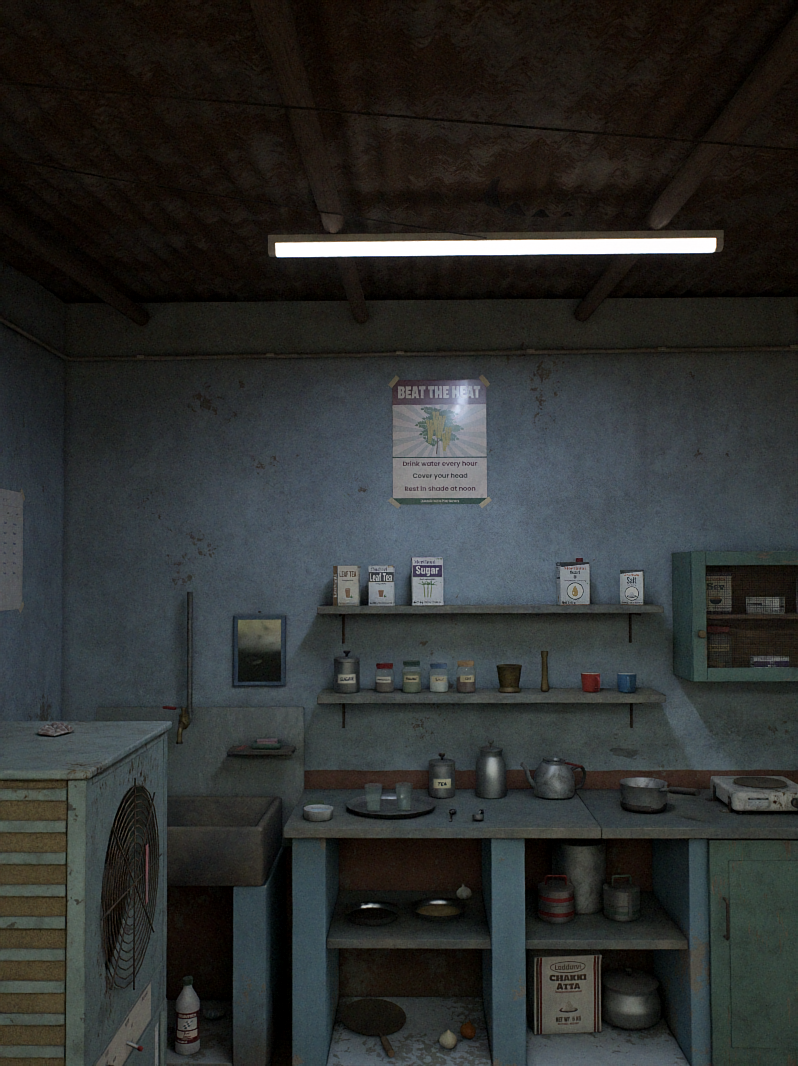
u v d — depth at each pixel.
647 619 3.812
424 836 3.224
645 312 3.856
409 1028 3.512
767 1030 3.200
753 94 1.812
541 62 1.849
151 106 2.054
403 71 1.917
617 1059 3.283
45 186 2.572
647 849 3.780
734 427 3.833
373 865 3.798
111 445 3.878
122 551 3.861
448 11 1.684
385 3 1.644
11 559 3.370
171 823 3.759
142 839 2.274
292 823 3.286
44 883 1.907
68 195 2.606
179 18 1.705
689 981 3.253
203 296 3.867
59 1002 1.898
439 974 3.777
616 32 1.768
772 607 3.536
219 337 3.885
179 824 3.758
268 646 3.820
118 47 1.778
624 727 3.798
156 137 2.231
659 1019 3.510
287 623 3.838
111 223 2.900
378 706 3.820
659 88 1.984
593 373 3.851
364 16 1.684
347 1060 3.283
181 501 3.864
